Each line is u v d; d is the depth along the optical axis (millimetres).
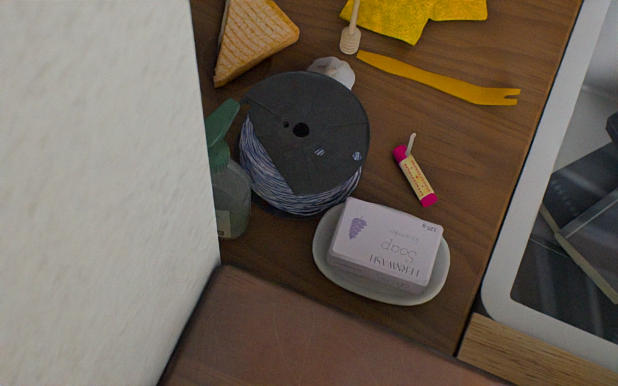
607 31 1075
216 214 731
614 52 1103
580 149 1145
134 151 309
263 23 871
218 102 854
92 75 246
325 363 531
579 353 778
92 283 325
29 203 240
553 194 1044
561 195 1041
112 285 351
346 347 535
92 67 243
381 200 819
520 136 856
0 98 200
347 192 816
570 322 993
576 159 1139
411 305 753
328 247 787
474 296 788
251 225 802
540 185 846
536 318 790
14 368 281
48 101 225
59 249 277
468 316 851
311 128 773
